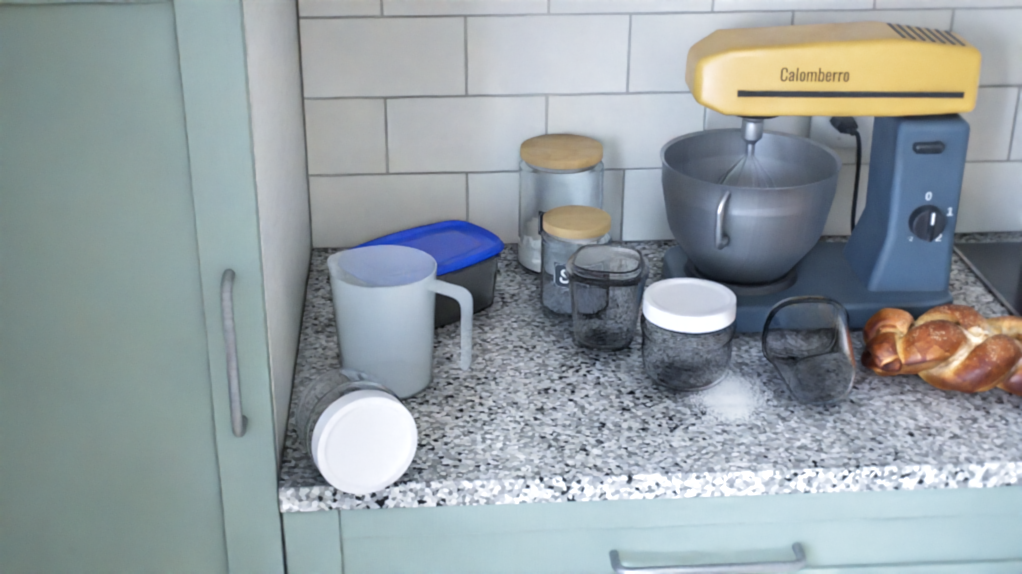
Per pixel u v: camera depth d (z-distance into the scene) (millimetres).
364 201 1936
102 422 1390
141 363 1366
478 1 1830
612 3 1844
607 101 1900
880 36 1637
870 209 1791
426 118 1892
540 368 1641
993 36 1901
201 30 1226
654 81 1893
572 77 1882
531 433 1506
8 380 1363
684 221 1704
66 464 1407
